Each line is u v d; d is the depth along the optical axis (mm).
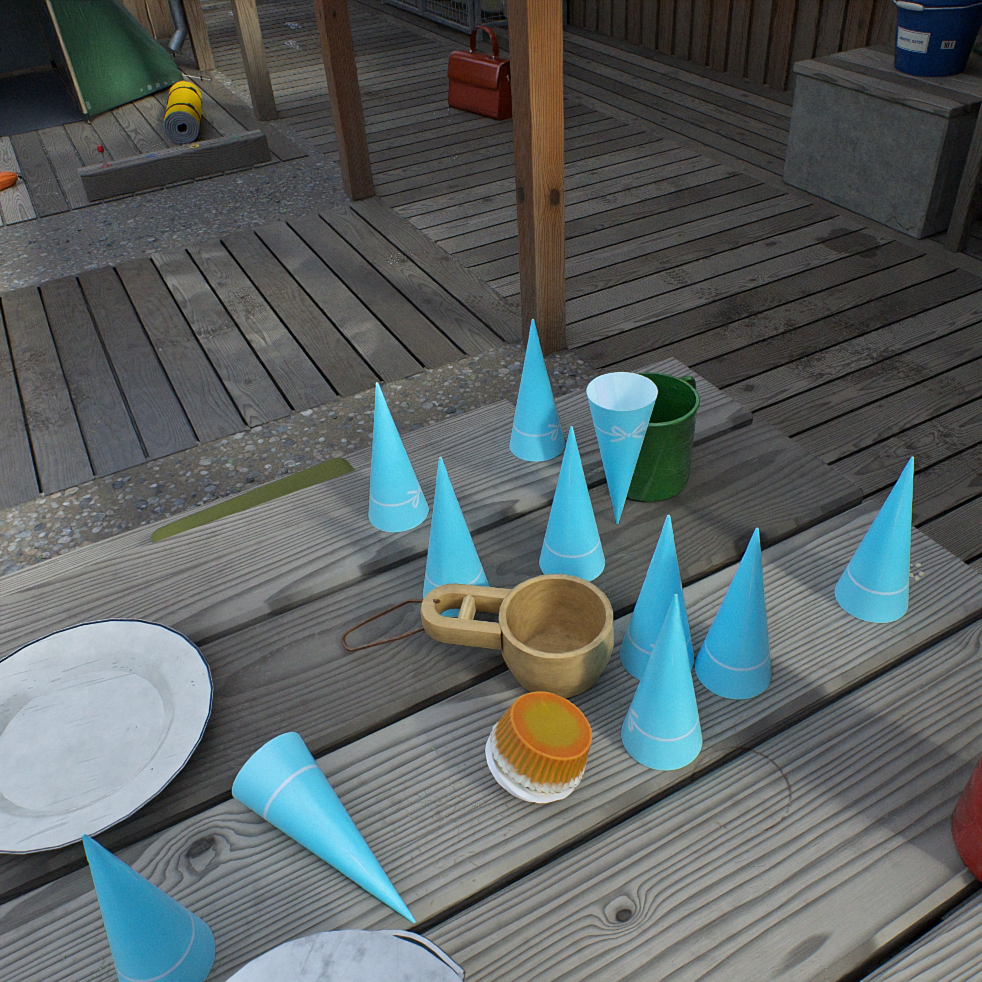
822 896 528
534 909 532
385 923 530
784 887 533
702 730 623
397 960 427
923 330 2444
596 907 531
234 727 647
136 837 594
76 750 633
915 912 519
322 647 702
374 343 2554
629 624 659
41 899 553
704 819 571
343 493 849
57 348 2691
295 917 536
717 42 4458
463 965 509
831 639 679
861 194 3012
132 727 646
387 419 752
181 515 1295
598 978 499
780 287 2681
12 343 2682
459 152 3771
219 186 3630
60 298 2903
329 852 544
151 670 679
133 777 600
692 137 3758
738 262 2825
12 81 5170
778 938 511
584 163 3586
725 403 930
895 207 2908
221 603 745
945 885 528
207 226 3308
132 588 765
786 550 756
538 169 2124
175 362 2536
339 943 436
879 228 2966
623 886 540
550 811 581
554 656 606
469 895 549
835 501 803
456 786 599
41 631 731
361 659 690
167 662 676
